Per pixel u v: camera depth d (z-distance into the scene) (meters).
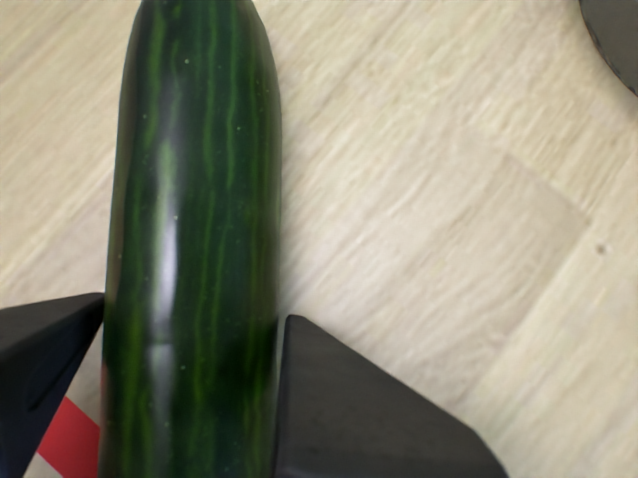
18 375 0.069
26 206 0.126
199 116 0.091
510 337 0.123
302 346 0.086
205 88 0.093
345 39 0.136
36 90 0.132
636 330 0.124
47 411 0.080
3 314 0.081
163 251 0.085
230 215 0.092
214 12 0.099
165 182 0.087
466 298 0.124
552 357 0.122
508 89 0.135
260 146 0.099
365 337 0.122
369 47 0.136
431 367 0.121
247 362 0.091
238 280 0.091
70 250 0.124
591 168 0.131
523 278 0.125
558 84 0.135
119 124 0.097
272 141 0.103
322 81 0.134
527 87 0.135
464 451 0.054
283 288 0.124
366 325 0.123
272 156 0.102
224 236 0.090
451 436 0.058
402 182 0.129
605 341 0.123
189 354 0.084
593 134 0.133
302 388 0.067
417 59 0.135
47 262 0.124
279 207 0.106
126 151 0.091
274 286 0.099
